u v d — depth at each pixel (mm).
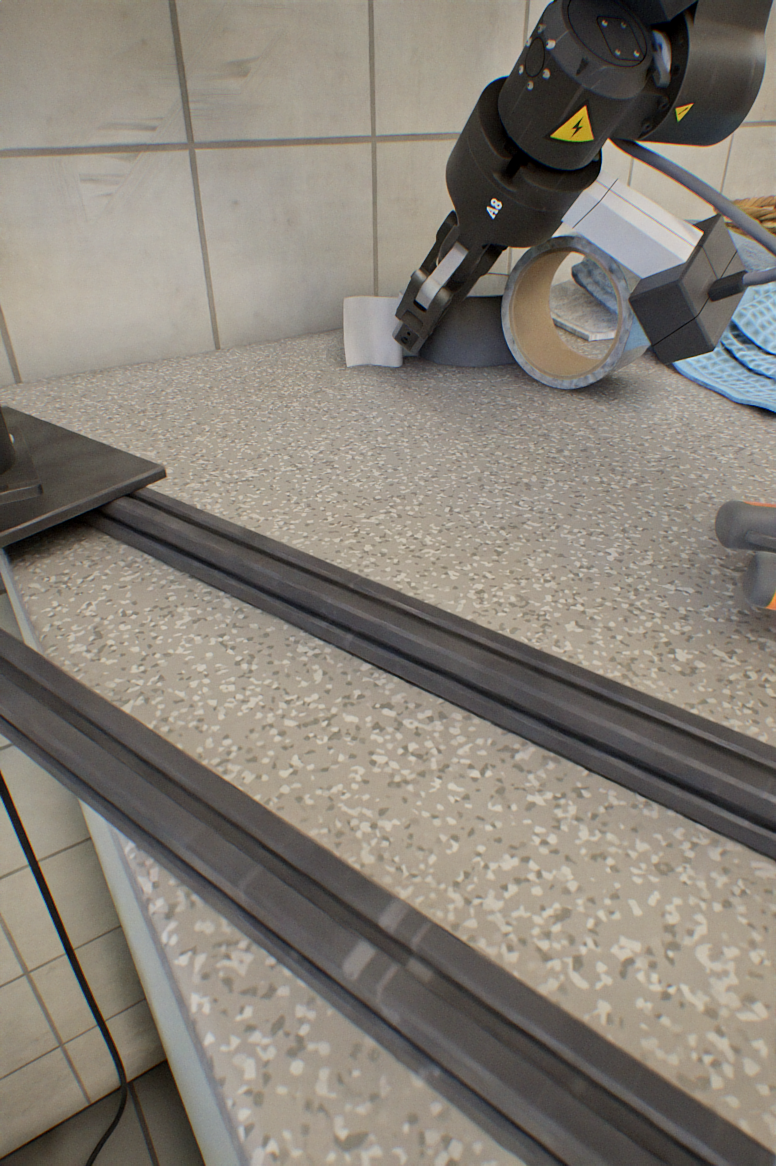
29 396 504
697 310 392
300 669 259
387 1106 146
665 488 376
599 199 396
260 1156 140
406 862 193
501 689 226
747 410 469
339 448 424
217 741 230
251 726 236
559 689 218
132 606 293
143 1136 924
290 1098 148
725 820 195
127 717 210
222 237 563
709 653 264
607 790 213
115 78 483
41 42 455
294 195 578
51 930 784
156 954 219
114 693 250
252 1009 162
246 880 166
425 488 379
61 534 342
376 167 603
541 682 221
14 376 529
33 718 210
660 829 201
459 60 600
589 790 213
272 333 619
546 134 365
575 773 218
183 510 316
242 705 244
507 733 232
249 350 592
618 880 188
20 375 531
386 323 536
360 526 346
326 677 256
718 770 191
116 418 467
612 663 260
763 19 361
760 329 516
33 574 313
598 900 184
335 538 337
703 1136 124
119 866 266
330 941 154
